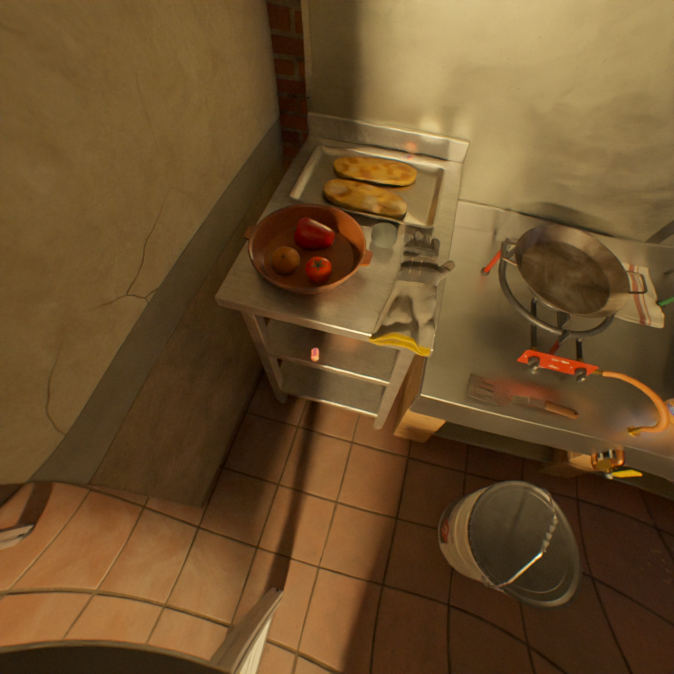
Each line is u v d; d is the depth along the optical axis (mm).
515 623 1267
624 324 1217
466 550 1101
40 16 509
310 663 1196
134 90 617
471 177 1260
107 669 576
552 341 1172
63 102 521
